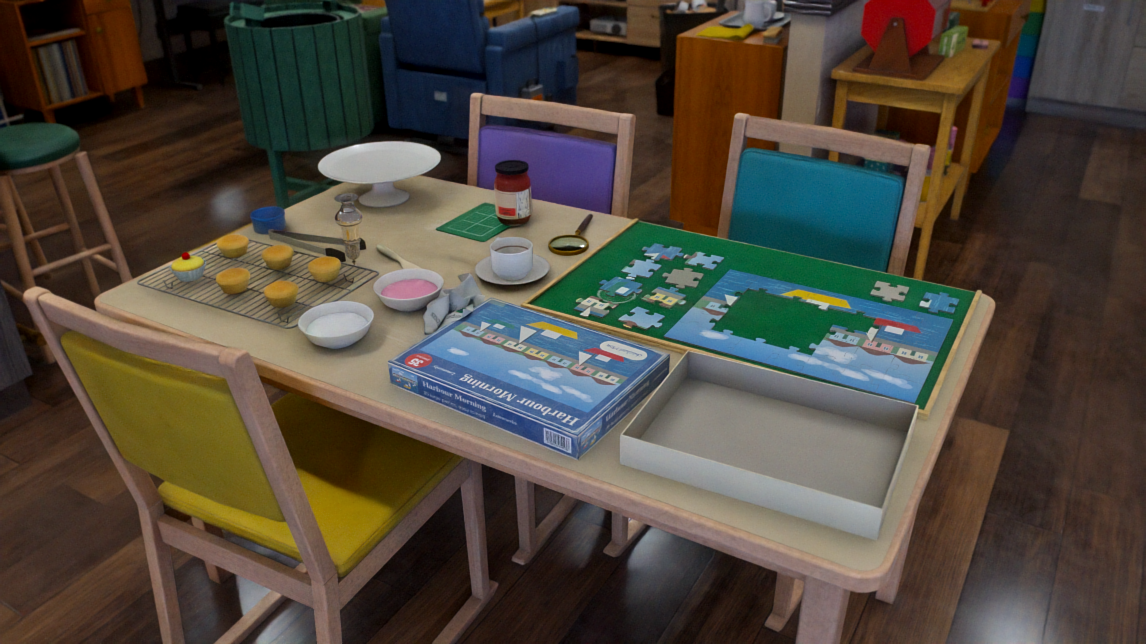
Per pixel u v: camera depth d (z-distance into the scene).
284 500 1.384
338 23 3.461
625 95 5.654
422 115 4.699
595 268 1.835
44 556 2.212
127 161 4.731
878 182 1.985
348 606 2.067
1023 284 3.395
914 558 2.173
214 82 6.086
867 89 3.185
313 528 1.446
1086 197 4.135
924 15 3.006
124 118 5.405
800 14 3.131
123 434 1.498
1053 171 4.430
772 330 1.612
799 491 1.179
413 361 1.464
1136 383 2.808
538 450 1.332
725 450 1.323
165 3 5.982
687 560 2.181
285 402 1.946
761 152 2.118
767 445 1.332
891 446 1.325
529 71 4.540
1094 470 2.446
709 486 1.244
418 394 1.457
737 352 1.543
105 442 1.575
